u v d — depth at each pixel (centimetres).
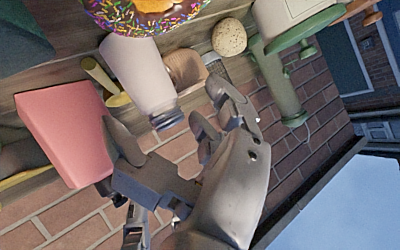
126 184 11.4
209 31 30.8
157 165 12.1
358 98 337.2
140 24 13.0
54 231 45.2
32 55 10.7
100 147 23.7
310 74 85.6
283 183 74.3
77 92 23.6
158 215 55.0
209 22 27.2
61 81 22.5
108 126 12.9
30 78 18.9
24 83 19.3
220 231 9.3
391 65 281.2
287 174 75.9
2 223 42.1
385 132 617.8
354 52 309.9
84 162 22.2
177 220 21.6
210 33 32.0
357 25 291.1
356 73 321.5
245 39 28.1
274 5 25.1
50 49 11.0
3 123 26.9
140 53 17.6
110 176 25.6
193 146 60.6
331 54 338.5
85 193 48.1
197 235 8.6
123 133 13.0
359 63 310.6
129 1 10.9
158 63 18.8
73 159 21.6
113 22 11.6
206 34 31.5
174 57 28.3
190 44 32.5
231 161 11.4
